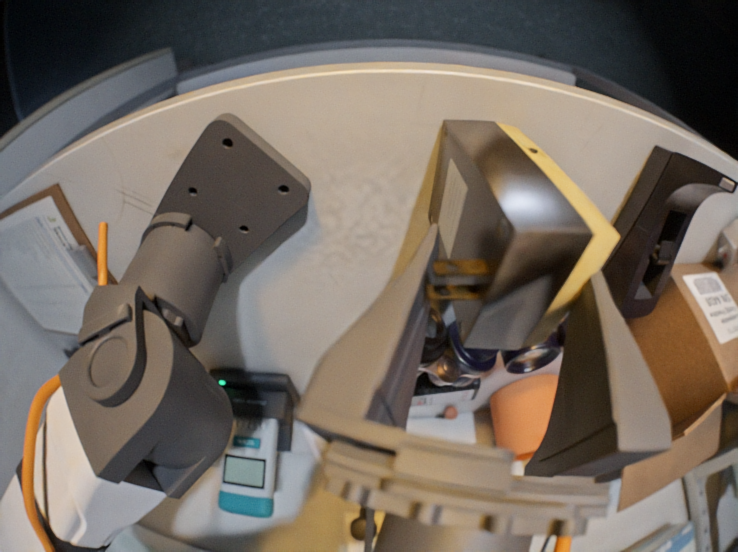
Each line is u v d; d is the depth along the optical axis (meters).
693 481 0.318
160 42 0.580
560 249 0.082
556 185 0.094
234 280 0.217
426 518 0.062
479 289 0.105
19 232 0.131
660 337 0.237
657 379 0.236
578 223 0.080
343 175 0.159
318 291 0.232
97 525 0.058
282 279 0.219
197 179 0.139
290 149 0.144
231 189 0.147
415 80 0.121
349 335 0.090
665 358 0.227
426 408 0.466
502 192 0.090
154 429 0.082
